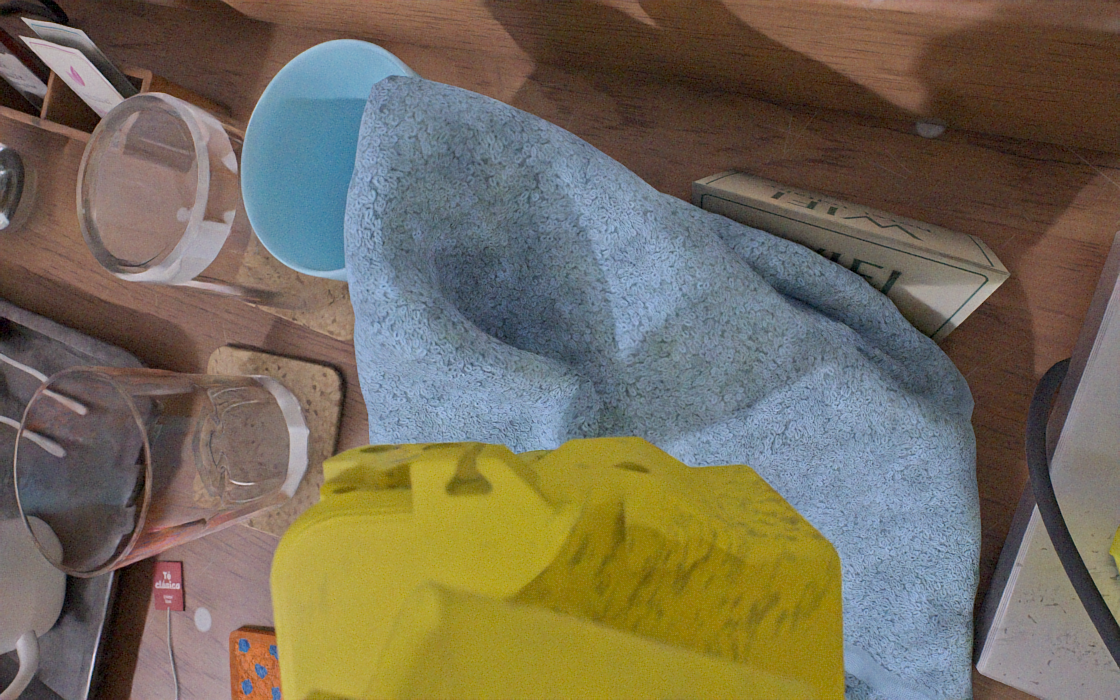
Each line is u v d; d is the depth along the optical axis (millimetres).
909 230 179
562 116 254
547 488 63
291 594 63
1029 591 180
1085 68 149
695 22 183
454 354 132
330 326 291
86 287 363
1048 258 192
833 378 159
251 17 313
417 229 129
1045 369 192
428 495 62
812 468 170
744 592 62
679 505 63
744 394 157
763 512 72
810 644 63
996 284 155
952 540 180
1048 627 178
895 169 209
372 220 122
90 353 329
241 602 313
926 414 166
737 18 174
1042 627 179
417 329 128
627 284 151
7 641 330
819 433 164
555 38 225
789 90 210
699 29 187
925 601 184
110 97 292
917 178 206
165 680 331
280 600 63
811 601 62
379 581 62
